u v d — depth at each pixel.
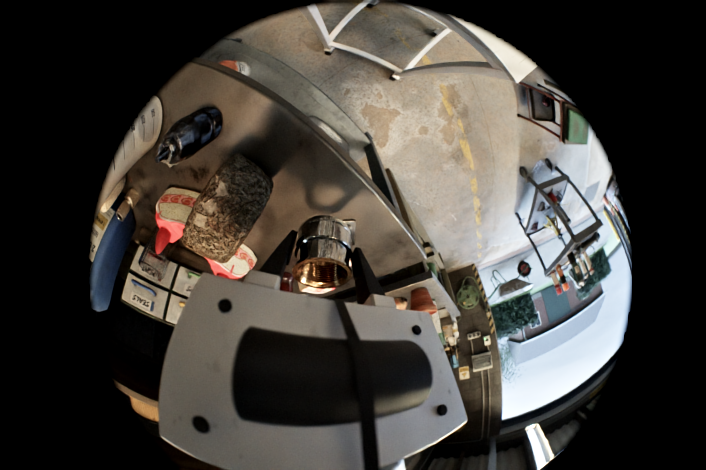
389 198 0.400
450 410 0.052
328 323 0.067
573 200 0.729
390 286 0.621
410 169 0.959
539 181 0.781
